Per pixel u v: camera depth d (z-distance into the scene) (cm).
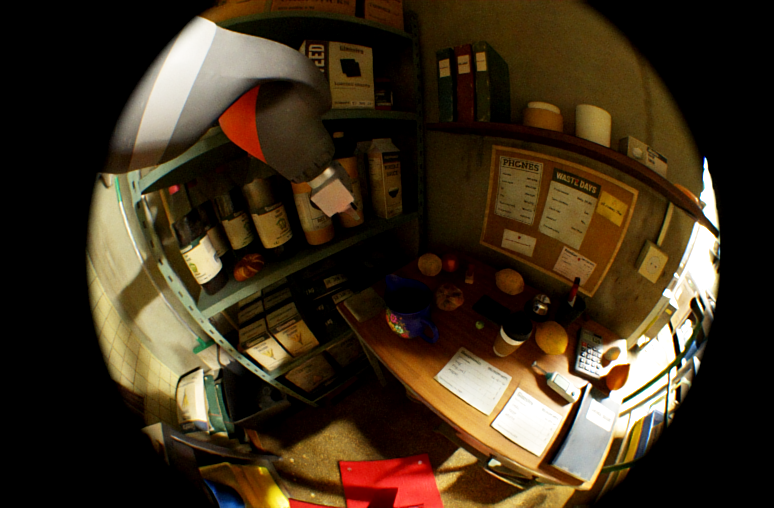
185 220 21.5
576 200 30.9
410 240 93.2
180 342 40.9
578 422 13.1
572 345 29.9
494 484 30.6
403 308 44.1
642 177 10.2
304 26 15.6
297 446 51.7
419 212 71.7
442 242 77.0
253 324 47.4
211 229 35.5
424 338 36.0
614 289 27.5
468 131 37.4
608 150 13.0
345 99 35.0
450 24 24.3
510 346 28.6
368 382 94.4
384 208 63.6
